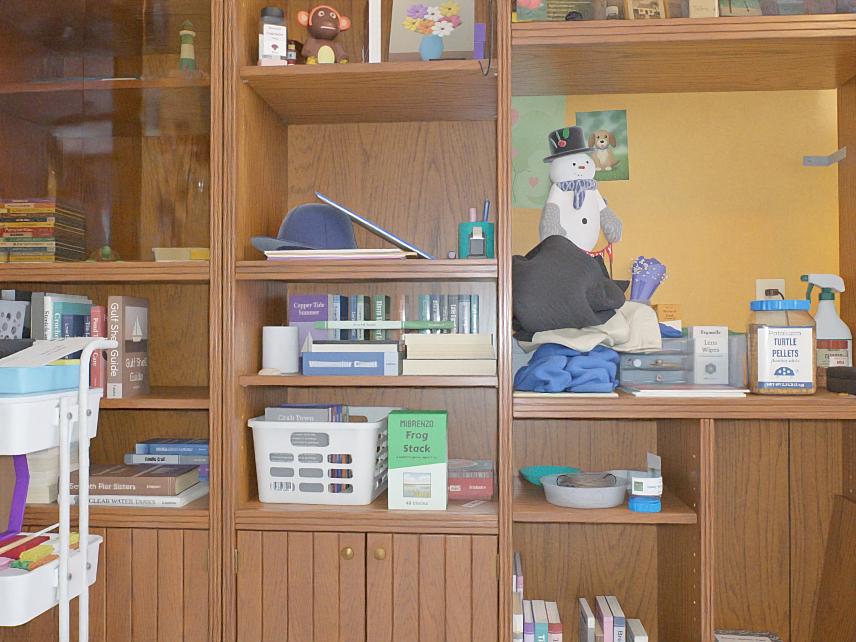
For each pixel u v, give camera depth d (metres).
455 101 1.898
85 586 1.507
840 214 1.992
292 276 1.651
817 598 1.986
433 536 1.625
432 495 1.656
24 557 1.462
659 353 1.930
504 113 1.622
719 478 2.009
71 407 1.491
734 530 2.004
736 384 1.915
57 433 1.465
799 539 1.992
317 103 1.912
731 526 2.005
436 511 1.641
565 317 1.650
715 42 1.609
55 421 1.444
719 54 1.757
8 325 1.564
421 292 2.076
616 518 1.623
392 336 2.080
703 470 1.581
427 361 1.678
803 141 2.066
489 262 1.621
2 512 1.624
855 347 1.912
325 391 2.091
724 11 1.690
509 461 1.608
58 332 1.745
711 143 2.084
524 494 1.813
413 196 2.082
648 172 2.095
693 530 1.650
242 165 1.726
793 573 1.991
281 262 1.654
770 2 1.709
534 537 2.042
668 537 1.887
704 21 1.596
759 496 2.001
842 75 1.899
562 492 1.731
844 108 1.965
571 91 2.029
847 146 1.950
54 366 1.519
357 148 2.096
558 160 1.971
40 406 1.405
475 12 2.079
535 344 1.743
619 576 2.024
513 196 2.119
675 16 1.736
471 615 1.621
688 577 1.693
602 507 1.676
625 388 1.774
